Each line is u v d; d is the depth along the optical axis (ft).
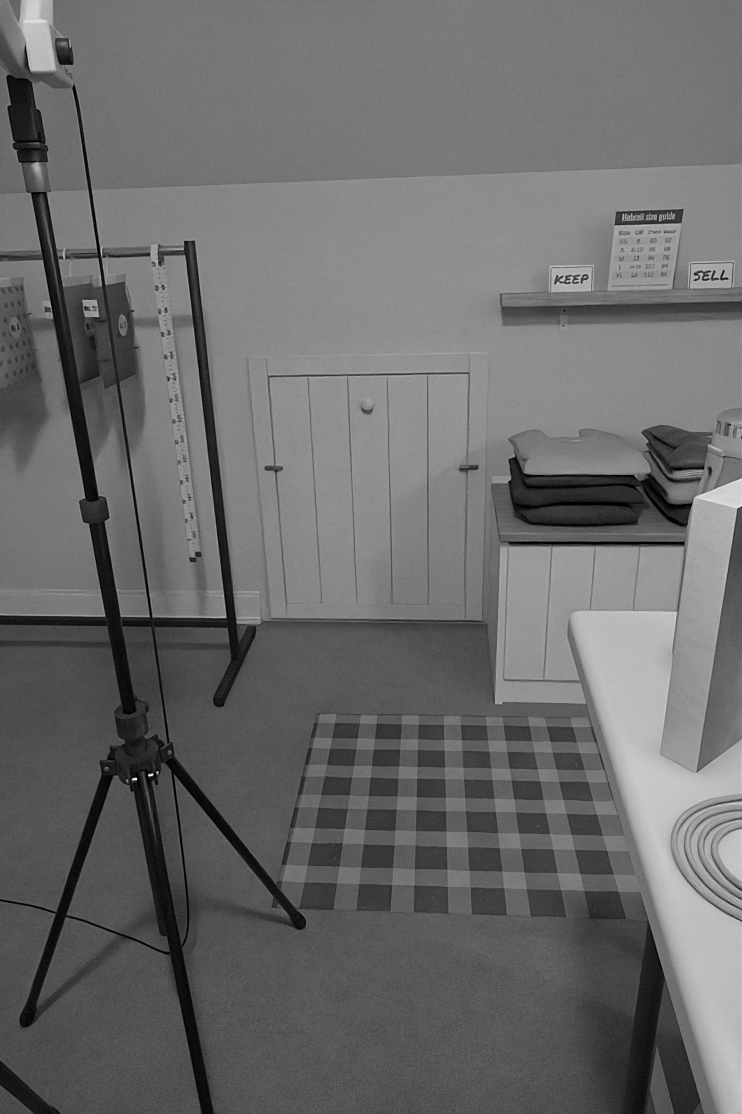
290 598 7.799
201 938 4.433
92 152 6.199
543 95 5.600
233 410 7.158
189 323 6.893
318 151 6.107
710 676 1.754
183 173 6.350
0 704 6.705
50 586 8.035
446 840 5.065
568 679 6.323
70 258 5.841
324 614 7.833
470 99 5.651
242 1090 3.647
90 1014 4.026
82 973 4.250
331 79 5.552
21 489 7.647
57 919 3.636
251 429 7.211
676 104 5.622
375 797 5.461
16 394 7.281
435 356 6.775
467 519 7.319
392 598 7.796
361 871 4.849
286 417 7.097
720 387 6.705
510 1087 3.620
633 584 5.960
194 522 6.670
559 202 6.270
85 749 6.084
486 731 6.118
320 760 5.854
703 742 1.828
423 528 7.391
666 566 5.882
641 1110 3.113
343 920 4.516
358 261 6.573
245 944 4.387
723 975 1.363
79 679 7.037
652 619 2.559
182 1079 3.703
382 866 4.874
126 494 7.569
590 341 6.655
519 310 6.610
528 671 6.327
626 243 6.101
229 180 6.396
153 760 3.199
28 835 5.236
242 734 6.198
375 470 7.215
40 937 4.475
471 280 6.552
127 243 6.681
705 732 1.819
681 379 6.708
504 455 7.096
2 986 4.192
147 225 6.611
